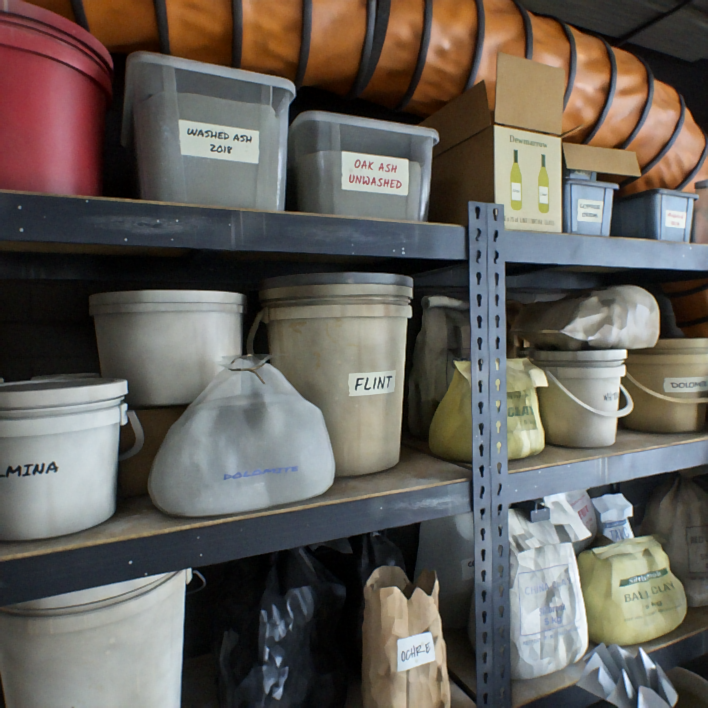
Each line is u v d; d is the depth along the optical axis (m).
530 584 1.058
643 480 1.849
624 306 1.113
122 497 0.859
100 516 0.731
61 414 0.672
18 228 0.627
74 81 0.713
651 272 1.537
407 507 0.866
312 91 1.295
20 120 0.668
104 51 0.757
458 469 0.978
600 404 1.106
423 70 1.050
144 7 0.840
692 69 1.896
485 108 0.944
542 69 0.969
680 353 1.225
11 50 0.656
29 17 0.655
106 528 0.718
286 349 0.946
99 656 0.735
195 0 0.857
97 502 0.724
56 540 0.680
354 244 0.812
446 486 0.897
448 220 1.070
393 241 0.840
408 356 1.432
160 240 0.694
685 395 1.237
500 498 0.942
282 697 0.868
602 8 1.469
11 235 0.624
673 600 1.196
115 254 1.050
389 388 0.964
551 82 0.982
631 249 1.072
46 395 0.656
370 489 0.867
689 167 1.352
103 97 0.782
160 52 0.916
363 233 0.818
